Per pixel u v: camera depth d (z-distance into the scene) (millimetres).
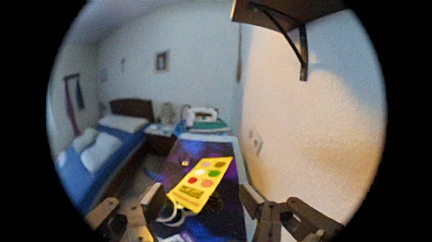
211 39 1009
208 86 1234
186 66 1140
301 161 137
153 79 1192
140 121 1169
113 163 533
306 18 68
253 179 360
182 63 1124
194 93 1269
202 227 131
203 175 269
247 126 551
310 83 128
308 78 131
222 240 94
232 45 1033
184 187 234
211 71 1164
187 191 212
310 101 132
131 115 1362
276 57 242
